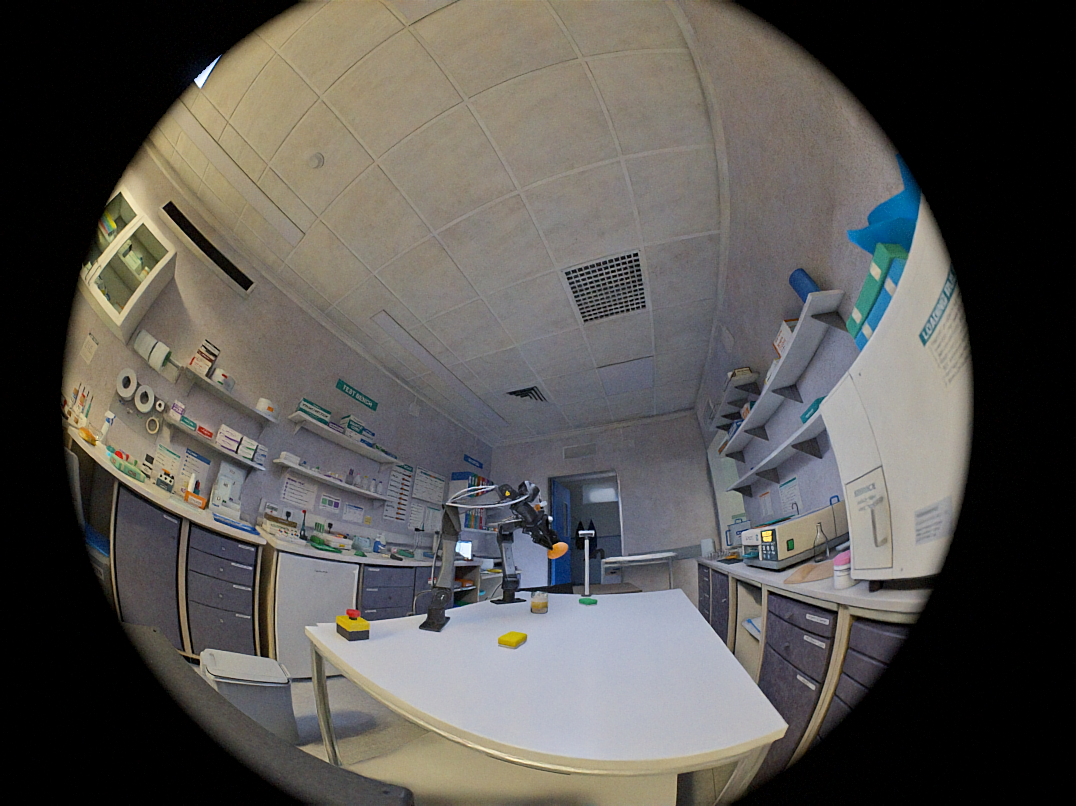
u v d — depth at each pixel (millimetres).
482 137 928
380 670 323
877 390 148
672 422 3287
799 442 790
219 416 1060
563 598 1248
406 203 1238
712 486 2665
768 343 1107
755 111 323
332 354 2050
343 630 428
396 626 608
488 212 1328
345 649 362
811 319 557
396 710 235
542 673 406
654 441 3292
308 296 1778
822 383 670
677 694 227
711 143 742
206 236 779
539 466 3880
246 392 1280
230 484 982
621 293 1793
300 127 623
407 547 2373
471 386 2987
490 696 302
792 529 530
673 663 351
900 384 95
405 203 1238
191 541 484
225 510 881
